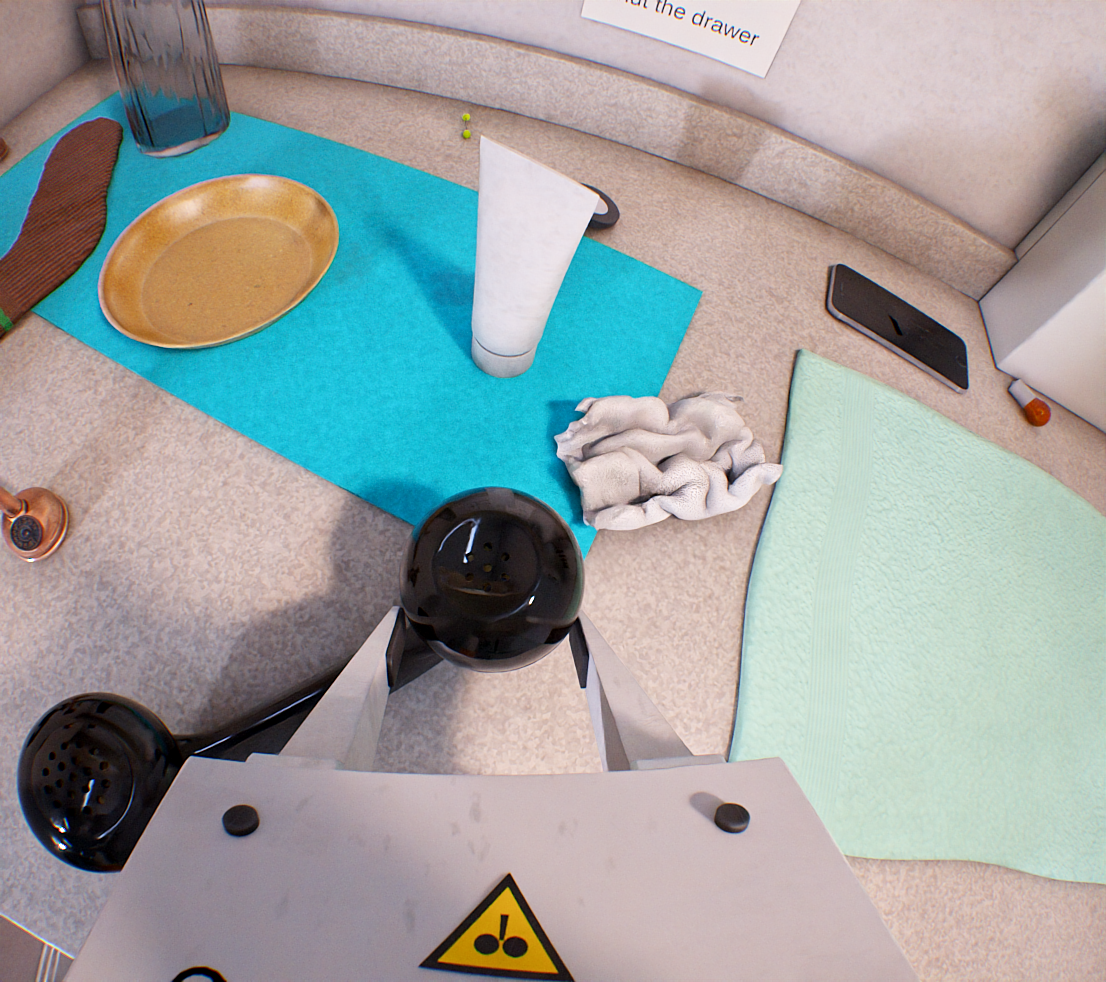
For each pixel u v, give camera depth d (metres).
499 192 0.228
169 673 0.222
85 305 0.285
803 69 0.361
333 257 0.299
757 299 0.392
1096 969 0.227
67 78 0.387
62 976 0.640
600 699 0.162
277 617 0.244
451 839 0.083
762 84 0.382
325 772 0.094
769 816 0.090
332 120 0.398
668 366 0.343
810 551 0.306
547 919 0.070
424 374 0.308
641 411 0.294
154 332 0.279
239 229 0.324
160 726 0.167
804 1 0.314
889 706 0.278
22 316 0.271
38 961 0.597
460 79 0.418
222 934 0.059
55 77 0.377
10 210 0.304
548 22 0.376
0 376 0.257
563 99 0.420
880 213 0.433
